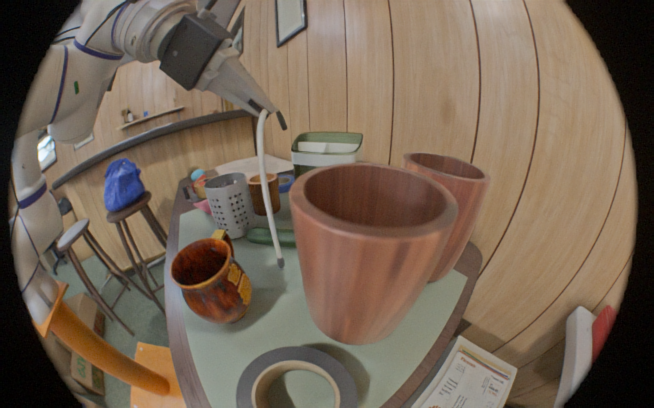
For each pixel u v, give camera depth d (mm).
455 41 212
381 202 213
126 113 1245
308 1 439
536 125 152
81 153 855
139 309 685
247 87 156
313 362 130
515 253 247
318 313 157
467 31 175
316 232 103
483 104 236
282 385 132
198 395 93
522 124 179
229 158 1277
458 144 319
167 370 413
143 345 469
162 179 972
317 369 124
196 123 880
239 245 359
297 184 149
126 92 1150
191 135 1016
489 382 148
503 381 125
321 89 606
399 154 460
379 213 220
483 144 270
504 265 274
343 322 137
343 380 112
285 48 677
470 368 213
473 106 257
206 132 1083
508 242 263
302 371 150
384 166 192
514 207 241
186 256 187
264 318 216
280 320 215
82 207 488
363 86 464
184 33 86
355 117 536
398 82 376
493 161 262
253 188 420
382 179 199
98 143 1076
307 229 110
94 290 339
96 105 78
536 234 197
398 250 86
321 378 142
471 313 364
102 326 372
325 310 142
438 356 144
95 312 360
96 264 841
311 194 174
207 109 2160
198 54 110
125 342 414
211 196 319
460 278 249
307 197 165
